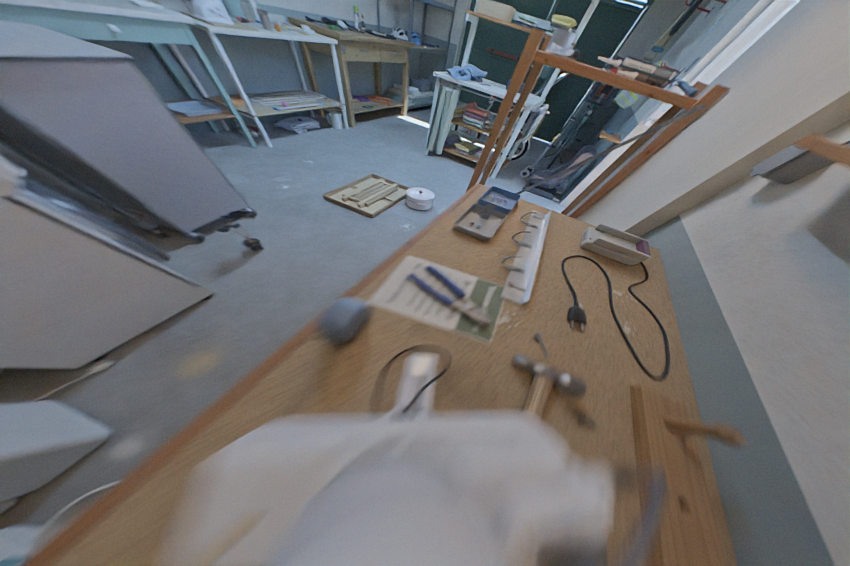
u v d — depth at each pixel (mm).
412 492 62
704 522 226
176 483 186
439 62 3579
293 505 92
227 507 89
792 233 366
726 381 321
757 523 230
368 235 1579
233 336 994
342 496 64
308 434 135
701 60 1357
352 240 1517
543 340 350
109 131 810
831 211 340
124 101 804
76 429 673
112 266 710
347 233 1550
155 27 1242
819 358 262
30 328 644
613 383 326
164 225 1189
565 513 90
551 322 376
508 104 965
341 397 248
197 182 1121
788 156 403
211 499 91
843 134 394
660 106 1566
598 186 1356
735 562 225
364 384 261
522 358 302
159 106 882
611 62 864
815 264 318
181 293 945
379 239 1575
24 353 665
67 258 622
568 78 3272
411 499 60
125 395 801
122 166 881
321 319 238
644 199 756
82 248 634
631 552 95
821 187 372
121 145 851
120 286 759
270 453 100
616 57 2752
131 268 754
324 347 279
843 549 188
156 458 193
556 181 2329
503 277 423
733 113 625
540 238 521
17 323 618
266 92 2194
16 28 720
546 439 132
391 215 1778
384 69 3190
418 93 3550
